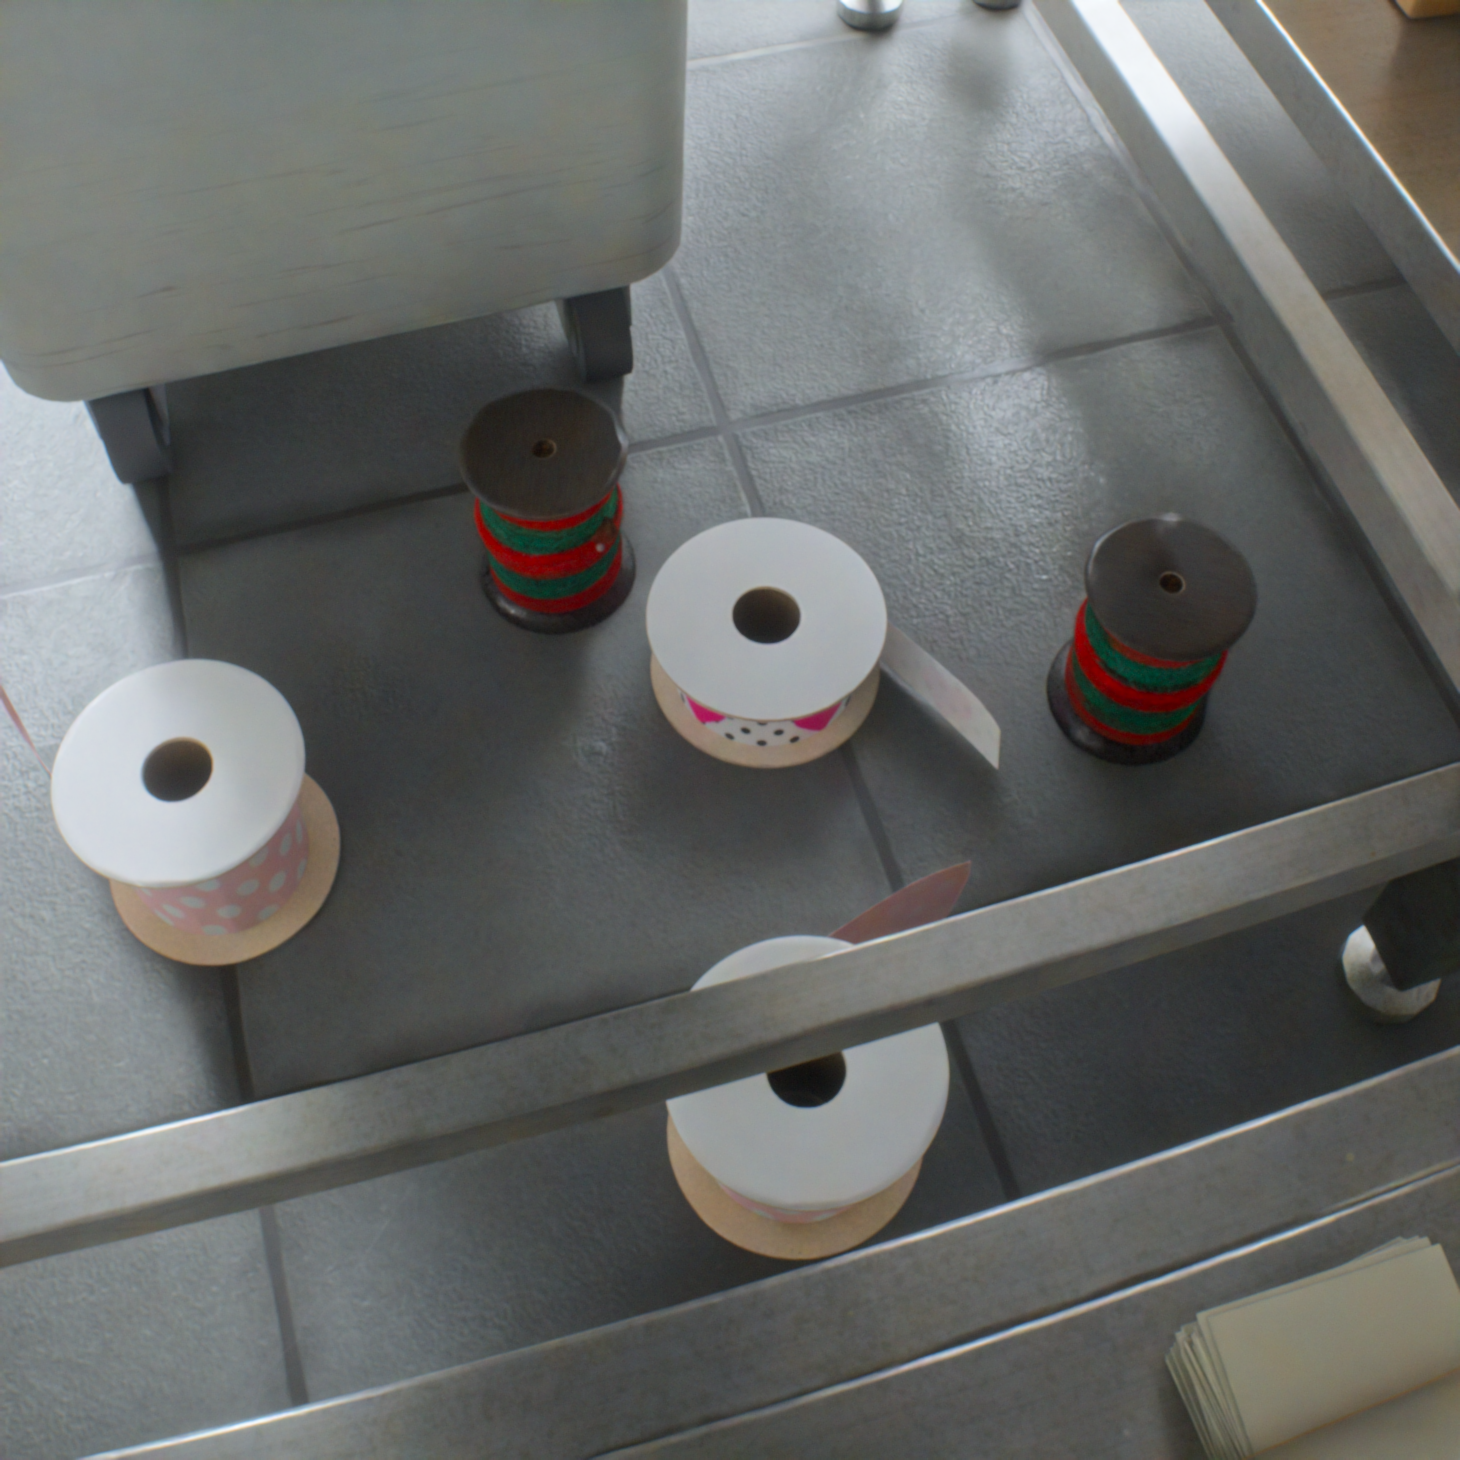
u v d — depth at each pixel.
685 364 0.962
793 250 1.016
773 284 1.000
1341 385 0.674
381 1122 0.496
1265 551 0.893
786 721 0.775
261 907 0.750
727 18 1.145
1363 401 0.669
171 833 0.692
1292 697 0.840
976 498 0.910
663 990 0.747
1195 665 0.762
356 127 0.710
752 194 1.044
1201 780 0.813
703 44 1.129
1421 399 0.958
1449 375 0.969
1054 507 0.908
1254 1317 0.431
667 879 0.779
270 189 0.723
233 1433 0.442
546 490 0.784
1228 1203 0.485
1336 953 0.760
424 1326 0.659
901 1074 0.639
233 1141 0.491
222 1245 0.675
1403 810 0.563
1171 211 0.767
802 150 1.068
